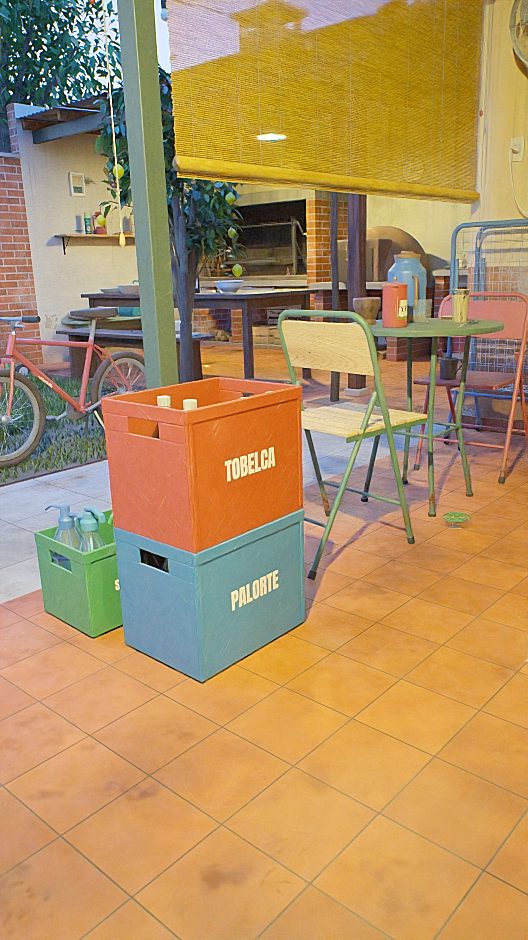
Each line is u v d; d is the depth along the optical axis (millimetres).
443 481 3236
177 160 2302
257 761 1438
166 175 4075
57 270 7860
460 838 1231
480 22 3589
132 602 1828
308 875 1166
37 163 7498
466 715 1563
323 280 8095
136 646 1861
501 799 1317
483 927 1065
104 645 1905
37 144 7466
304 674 1740
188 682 1722
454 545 2502
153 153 2219
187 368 4679
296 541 1899
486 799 1318
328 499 3037
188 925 1083
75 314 3857
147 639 1819
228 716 1586
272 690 1678
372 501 2993
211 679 1731
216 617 1708
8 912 1115
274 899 1123
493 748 1455
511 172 3762
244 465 1698
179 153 2313
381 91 3064
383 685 1684
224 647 1747
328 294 7719
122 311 8426
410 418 2433
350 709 1597
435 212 7734
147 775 1408
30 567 2428
